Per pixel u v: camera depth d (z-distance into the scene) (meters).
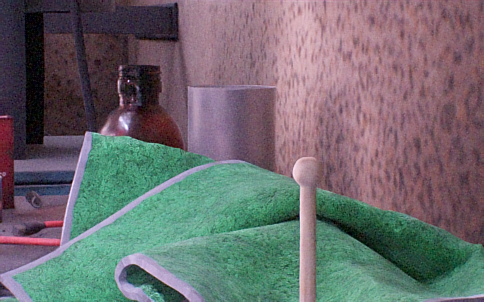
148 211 0.690
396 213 0.657
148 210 0.691
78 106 2.148
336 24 1.128
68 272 0.656
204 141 1.134
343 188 1.119
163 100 1.882
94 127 1.253
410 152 0.969
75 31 1.240
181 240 0.661
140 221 0.685
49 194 1.297
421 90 0.946
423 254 0.656
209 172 0.710
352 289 0.580
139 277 0.620
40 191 1.294
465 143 0.874
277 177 0.701
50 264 0.660
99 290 0.650
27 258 0.807
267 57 1.343
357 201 0.656
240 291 0.594
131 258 0.593
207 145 1.133
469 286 0.620
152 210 0.691
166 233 0.671
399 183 0.992
